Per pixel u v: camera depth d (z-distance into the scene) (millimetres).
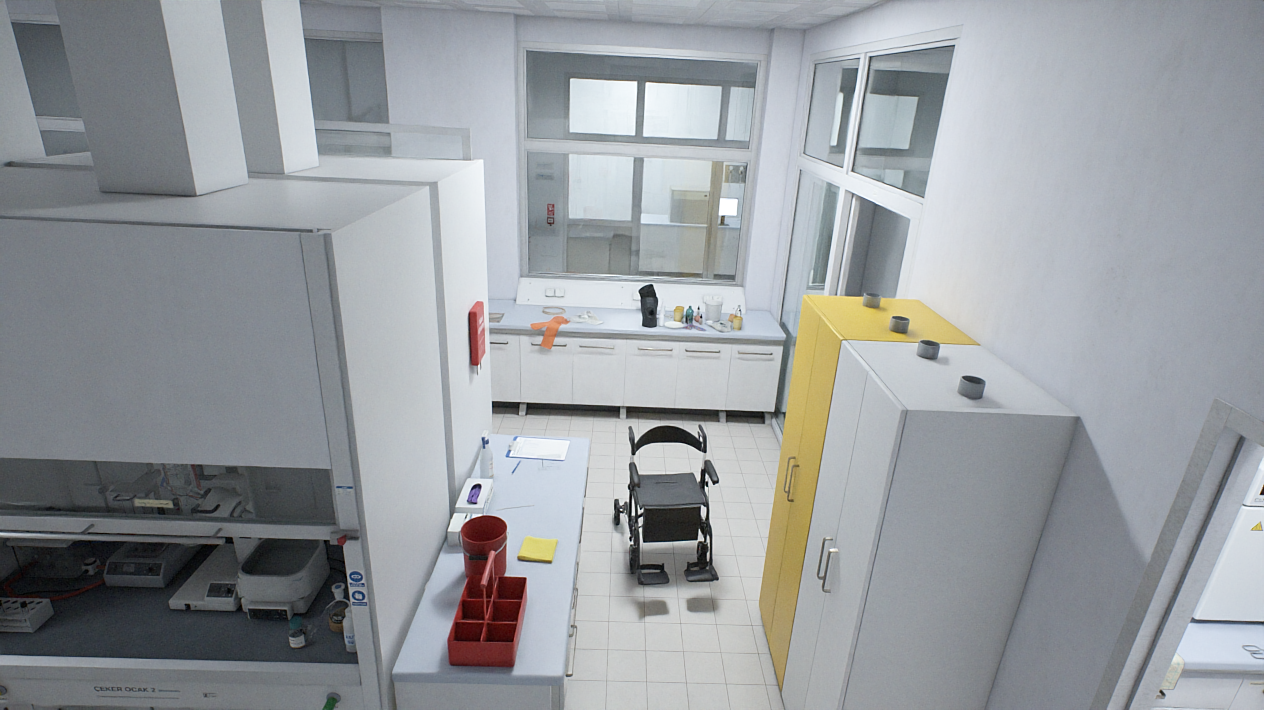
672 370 5759
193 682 2225
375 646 2190
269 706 2269
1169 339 1712
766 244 6028
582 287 6163
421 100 5544
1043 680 2149
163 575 2541
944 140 2964
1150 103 1805
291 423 1878
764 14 4575
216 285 1729
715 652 3540
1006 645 2355
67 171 2442
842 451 2511
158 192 2087
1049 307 2194
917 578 2243
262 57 2479
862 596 2270
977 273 2645
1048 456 2077
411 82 5492
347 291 1807
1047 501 2138
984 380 2124
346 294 1801
